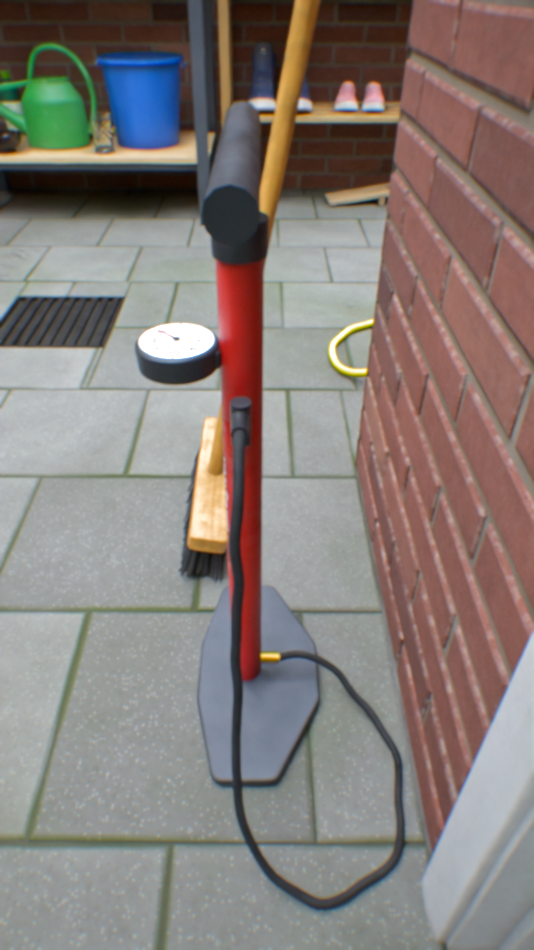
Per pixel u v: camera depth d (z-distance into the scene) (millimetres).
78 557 956
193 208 2377
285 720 730
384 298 879
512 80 433
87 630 850
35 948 572
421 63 696
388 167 2531
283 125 664
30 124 2127
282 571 934
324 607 882
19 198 2475
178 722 745
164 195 2521
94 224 2223
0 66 2319
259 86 2168
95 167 2101
